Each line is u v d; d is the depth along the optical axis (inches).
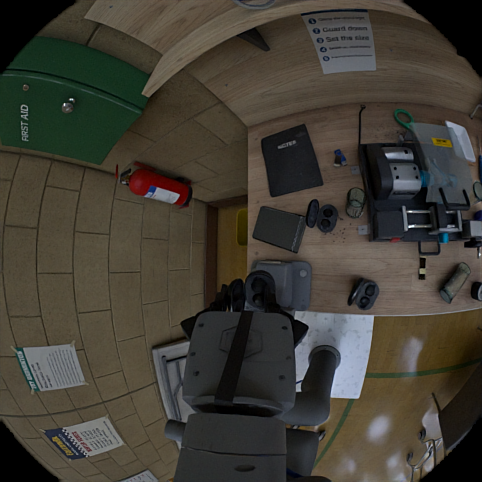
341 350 19.35
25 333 13.80
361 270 13.89
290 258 17.83
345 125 14.44
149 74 11.22
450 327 21.42
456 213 6.69
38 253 19.42
